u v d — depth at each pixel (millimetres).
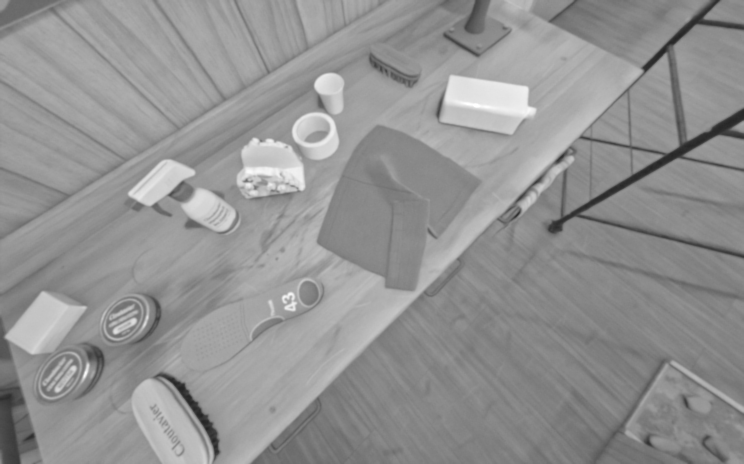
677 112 835
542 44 747
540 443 1097
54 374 454
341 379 1221
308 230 566
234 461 422
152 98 505
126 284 541
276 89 650
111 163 534
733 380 1147
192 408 445
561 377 1182
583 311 1280
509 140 629
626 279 1326
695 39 1935
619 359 1197
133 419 450
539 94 678
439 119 648
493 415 1141
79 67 412
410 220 545
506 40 761
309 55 648
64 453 437
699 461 993
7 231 494
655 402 1106
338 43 681
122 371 479
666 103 1728
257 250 555
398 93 703
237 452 426
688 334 1221
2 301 540
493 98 587
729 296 1273
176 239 574
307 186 608
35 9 345
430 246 540
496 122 605
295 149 650
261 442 429
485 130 644
